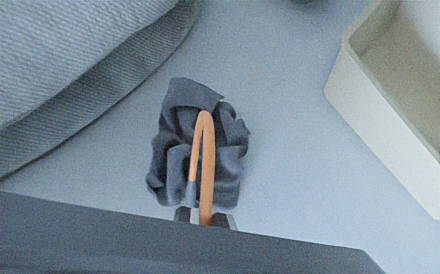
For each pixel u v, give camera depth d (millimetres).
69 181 271
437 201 395
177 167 281
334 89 364
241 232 85
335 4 408
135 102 299
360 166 392
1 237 56
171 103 280
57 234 60
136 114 298
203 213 133
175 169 281
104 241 62
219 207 298
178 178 283
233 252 73
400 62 436
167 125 296
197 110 301
